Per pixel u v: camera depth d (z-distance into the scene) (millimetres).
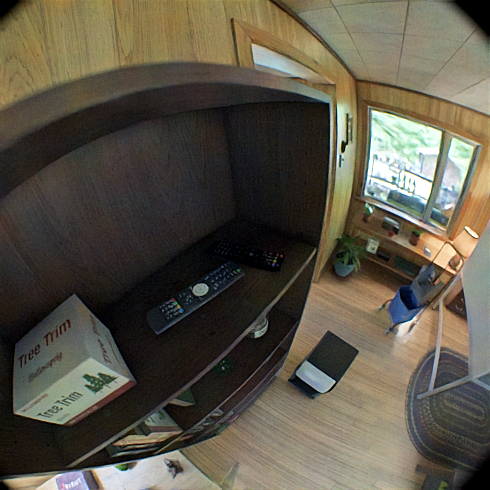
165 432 279
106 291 343
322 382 892
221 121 397
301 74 713
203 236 514
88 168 232
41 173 162
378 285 1910
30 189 155
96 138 210
